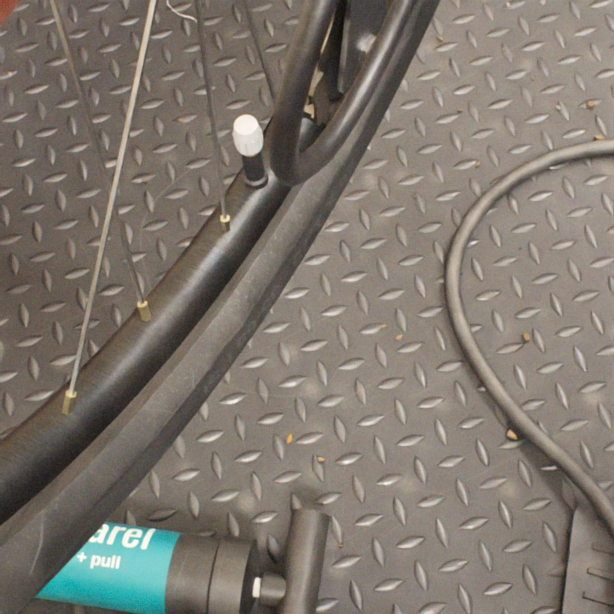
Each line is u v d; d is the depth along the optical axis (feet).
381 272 2.519
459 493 2.287
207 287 1.377
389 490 2.299
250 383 2.421
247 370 2.434
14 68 2.832
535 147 2.637
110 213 1.049
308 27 0.462
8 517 1.117
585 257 2.503
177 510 2.308
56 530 1.190
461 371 2.403
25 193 2.668
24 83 2.810
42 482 1.160
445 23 2.812
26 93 2.796
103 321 2.508
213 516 2.298
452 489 2.291
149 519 2.303
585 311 2.446
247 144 1.346
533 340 2.424
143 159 2.690
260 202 1.438
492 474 2.300
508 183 2.560
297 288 2.514
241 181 1.450
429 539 2.250
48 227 2.623
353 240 2.559
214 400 2.409
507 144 2.645
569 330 2.429
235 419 2.387
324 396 2.397
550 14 2.803
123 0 2.907
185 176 2.662
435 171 2.625
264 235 1.457
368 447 2.341
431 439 2.341
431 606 2.193
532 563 2.217
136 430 1.307
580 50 2.749
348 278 2.517
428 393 2.385
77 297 2.538
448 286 2.457
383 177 2.627
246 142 1.342
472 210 2.535
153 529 2.173
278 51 2.806
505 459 2.312
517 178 2.566
